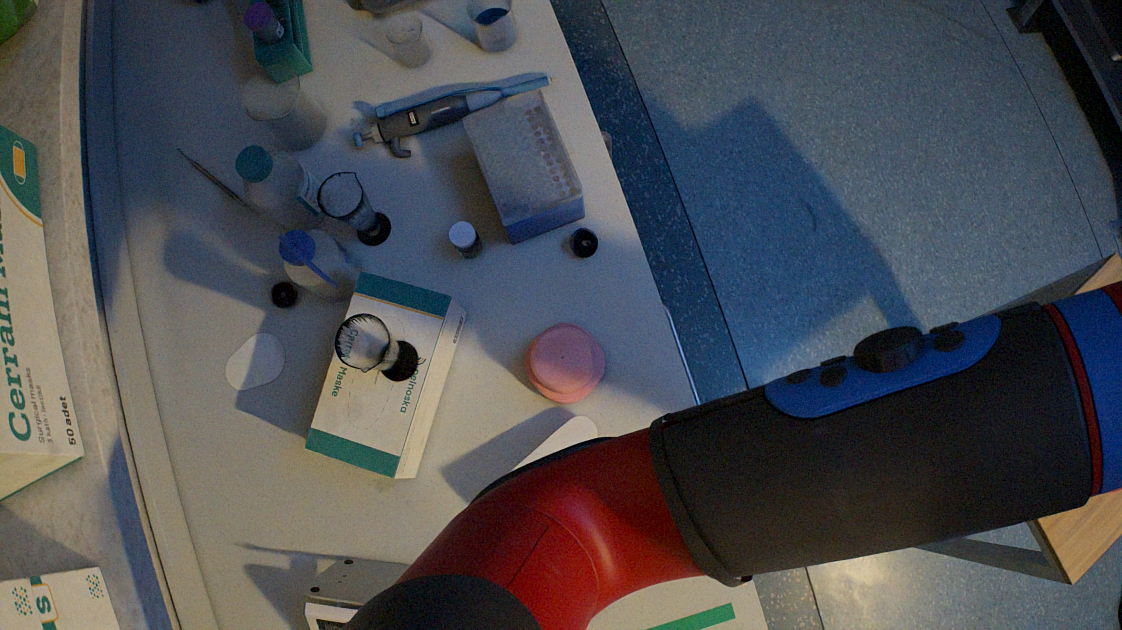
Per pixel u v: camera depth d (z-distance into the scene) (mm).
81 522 332
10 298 301
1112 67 1478
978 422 273
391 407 749
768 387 336
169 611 768
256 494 839
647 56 1768
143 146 876
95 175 814
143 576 338
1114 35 1481
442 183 847
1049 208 1688
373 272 845
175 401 851
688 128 1751
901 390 296
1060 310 275
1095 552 838
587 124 842
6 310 295
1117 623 1614
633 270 829
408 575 314
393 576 794
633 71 1767
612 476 362
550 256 835
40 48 353
